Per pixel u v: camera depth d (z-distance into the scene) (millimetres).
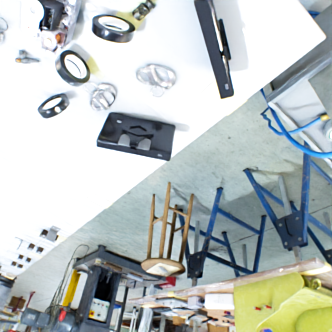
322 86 506
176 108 468
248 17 334
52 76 447
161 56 396
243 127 1405
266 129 1392
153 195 1990
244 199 1906
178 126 499
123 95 461
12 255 1345
